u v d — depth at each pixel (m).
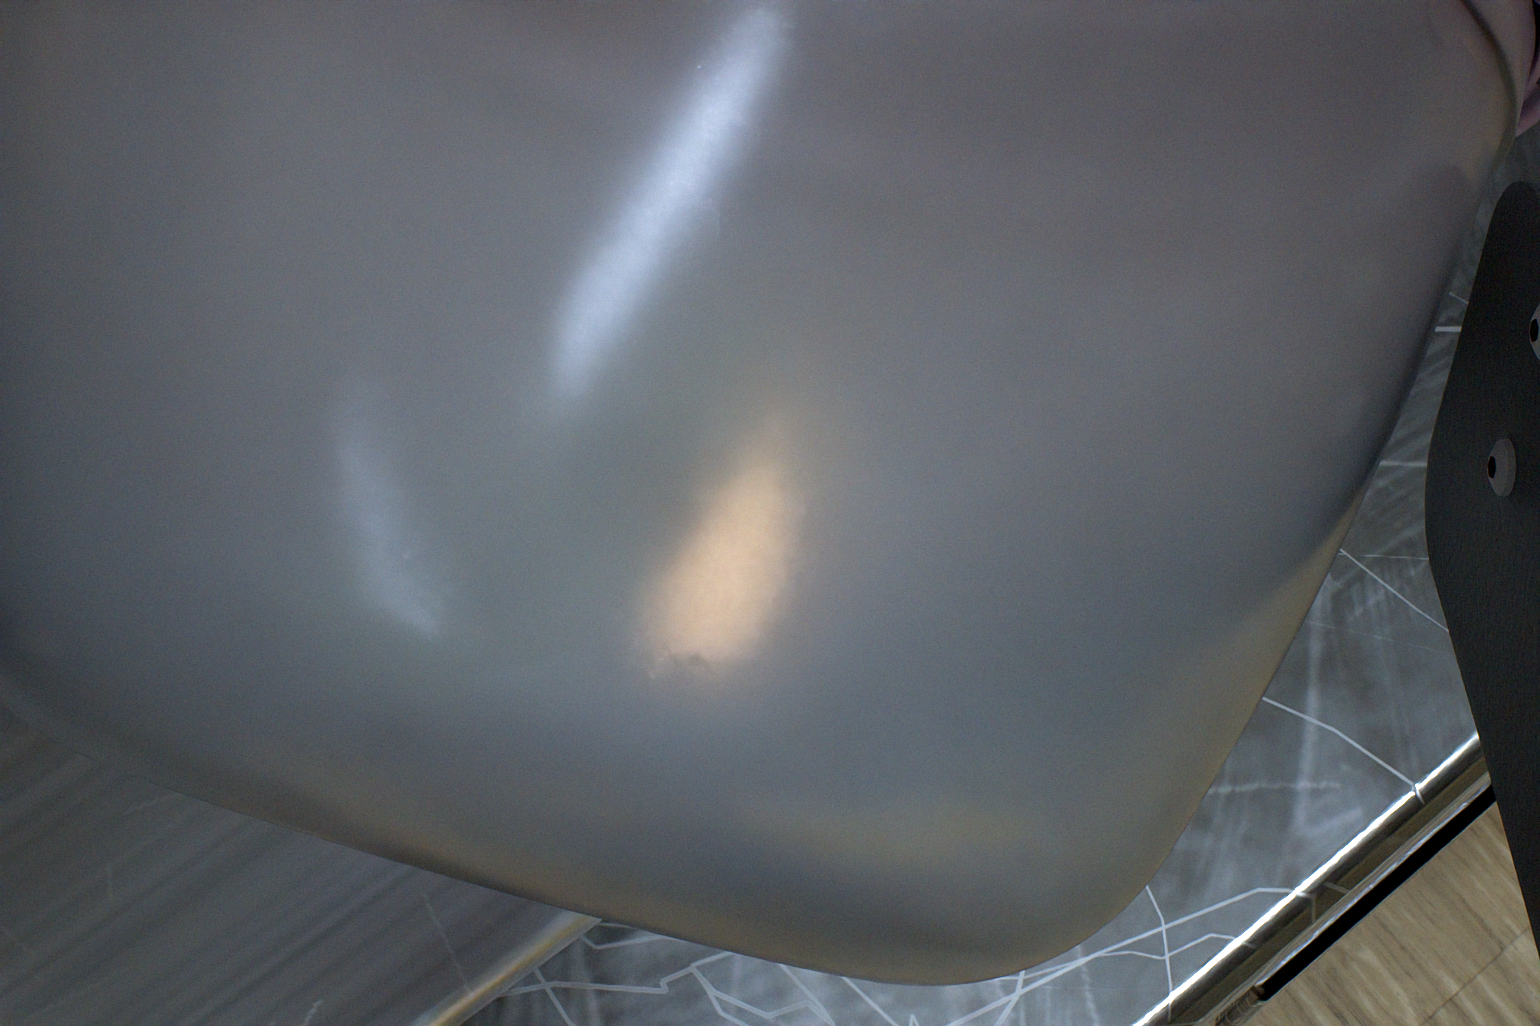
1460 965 1.148
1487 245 0.111
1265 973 0.280
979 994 0.244
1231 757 0.257
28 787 0.220
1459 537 0.115
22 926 0.215
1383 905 1.158
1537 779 0.103
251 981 0.215
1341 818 0.255
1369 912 0.312
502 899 0.220
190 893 0.218
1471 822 0.315
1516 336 0.107
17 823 0.219
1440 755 0.259
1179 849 0.252
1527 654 0.105
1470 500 0.113
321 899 0.218
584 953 0.243
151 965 0.214
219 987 0.214
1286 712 0.259
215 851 0.219
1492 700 0.109
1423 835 0.284
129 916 0.216
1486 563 0.110
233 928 0.217
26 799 0.220
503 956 0.218
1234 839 0.253
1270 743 0.258
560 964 0.242
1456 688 0.262
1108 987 0.245
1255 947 0.250
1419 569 0.268
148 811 0.220
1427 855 0.312
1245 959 0.250
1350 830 0.254
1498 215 0.109
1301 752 0.258
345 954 0.216
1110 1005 0.244
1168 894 0.250
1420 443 0.275
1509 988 1.145
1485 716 0.110
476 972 0.217
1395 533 0.270
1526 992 1.145
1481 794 0.316
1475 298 0.113
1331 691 0.261
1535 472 0.104
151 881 0.218
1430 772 0.258
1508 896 1.165
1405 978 1.144
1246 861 0.252
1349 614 0.265
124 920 0.216
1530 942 1.156
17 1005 0.212
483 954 0.217
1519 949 1.154
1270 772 0.256
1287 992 1.137
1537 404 0.104
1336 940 0.307
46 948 0.214
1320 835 0.254
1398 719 0.260
